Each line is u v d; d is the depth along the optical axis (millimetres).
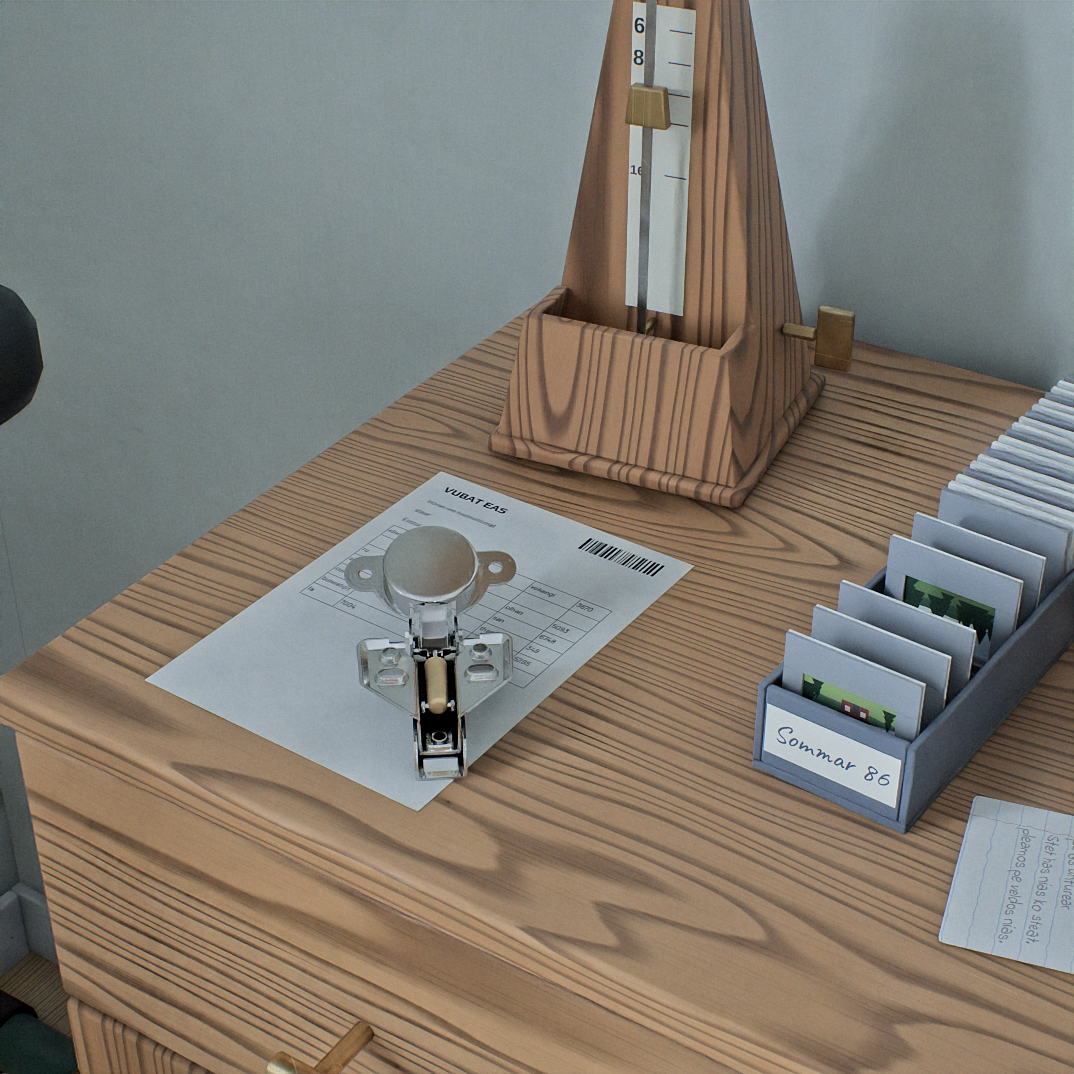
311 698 705
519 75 997
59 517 1397
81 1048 815
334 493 822
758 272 809
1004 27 845
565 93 987
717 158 777
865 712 643
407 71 1035
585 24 961
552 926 609
